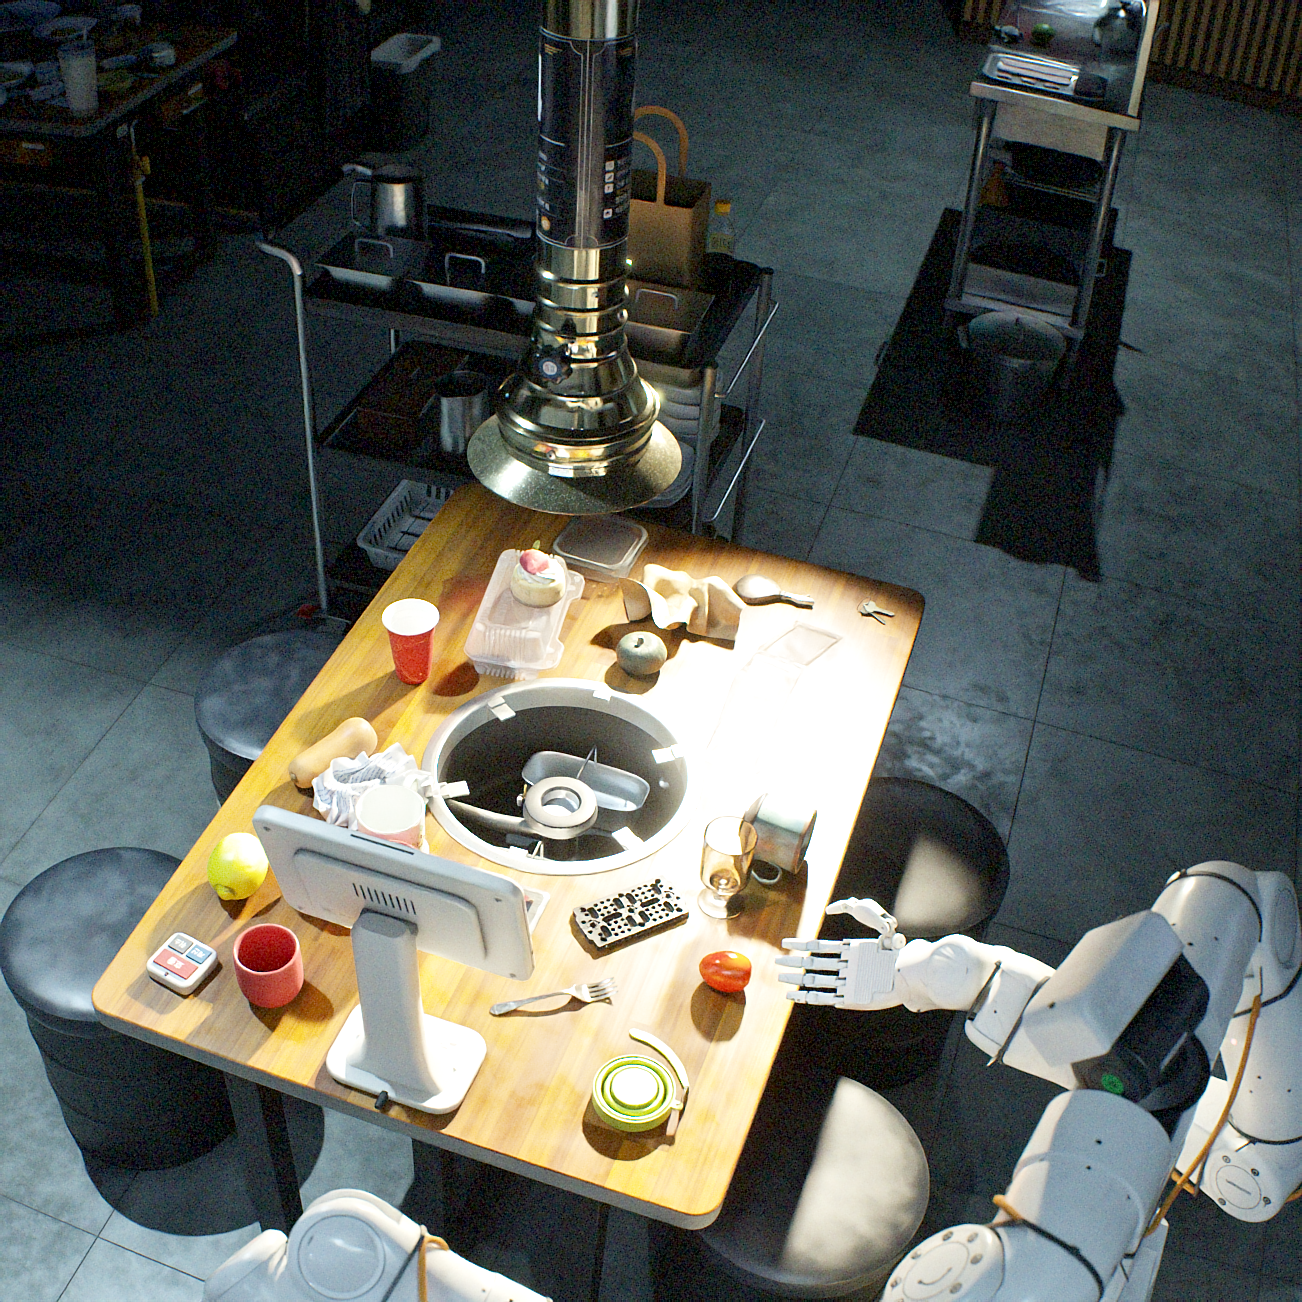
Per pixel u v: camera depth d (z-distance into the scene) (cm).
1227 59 606.1
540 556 230.5
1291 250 510.7
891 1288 106.7
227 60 499.3
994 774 323.3
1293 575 373.9
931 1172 257.1
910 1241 202.1
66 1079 242.7
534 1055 188.0
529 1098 183.7
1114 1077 108.8
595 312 165.6
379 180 292.9
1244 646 353.8
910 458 405.3
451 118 566.2
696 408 303.3
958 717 335.4
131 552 375.3
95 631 354.6
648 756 235.0
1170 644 353.7
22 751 327.3
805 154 546.7
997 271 423.0
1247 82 609.1
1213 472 405.6
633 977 196.2
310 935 200.7
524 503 176.7
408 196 288.3
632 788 238.7
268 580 367.2
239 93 475.9
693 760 222.6
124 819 313.7
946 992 160.8
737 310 282.5
